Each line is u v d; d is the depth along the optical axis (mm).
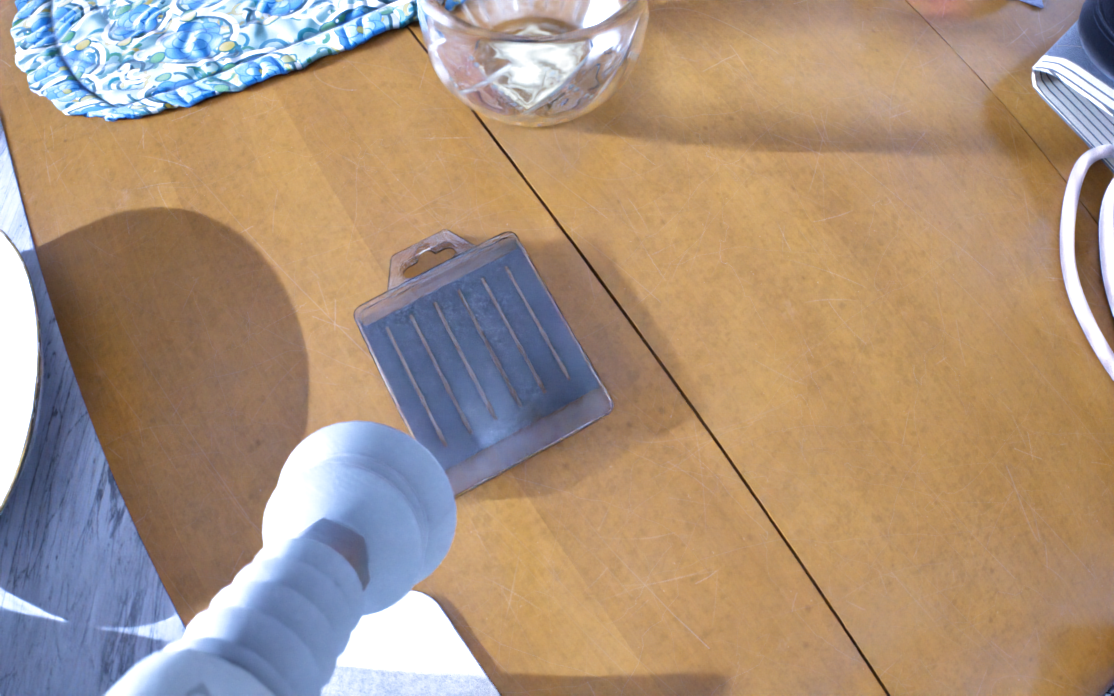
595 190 348
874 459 315
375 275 332
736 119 363
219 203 340
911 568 301
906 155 363
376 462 88
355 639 283
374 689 278
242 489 301
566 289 333
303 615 56
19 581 281
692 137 359
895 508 308
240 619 50
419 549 84
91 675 271
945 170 362
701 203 348
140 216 337
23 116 356
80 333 318
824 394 323
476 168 349
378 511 82
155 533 293
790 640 291
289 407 313
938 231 350
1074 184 355
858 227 348
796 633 292
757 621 293
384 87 362
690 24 381
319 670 56
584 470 310
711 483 310
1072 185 356
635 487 308
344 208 341
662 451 313
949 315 337
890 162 361
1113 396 328
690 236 342
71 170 345
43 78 359
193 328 321
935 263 345
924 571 300
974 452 317
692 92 367
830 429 318
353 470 82
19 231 333
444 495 96
